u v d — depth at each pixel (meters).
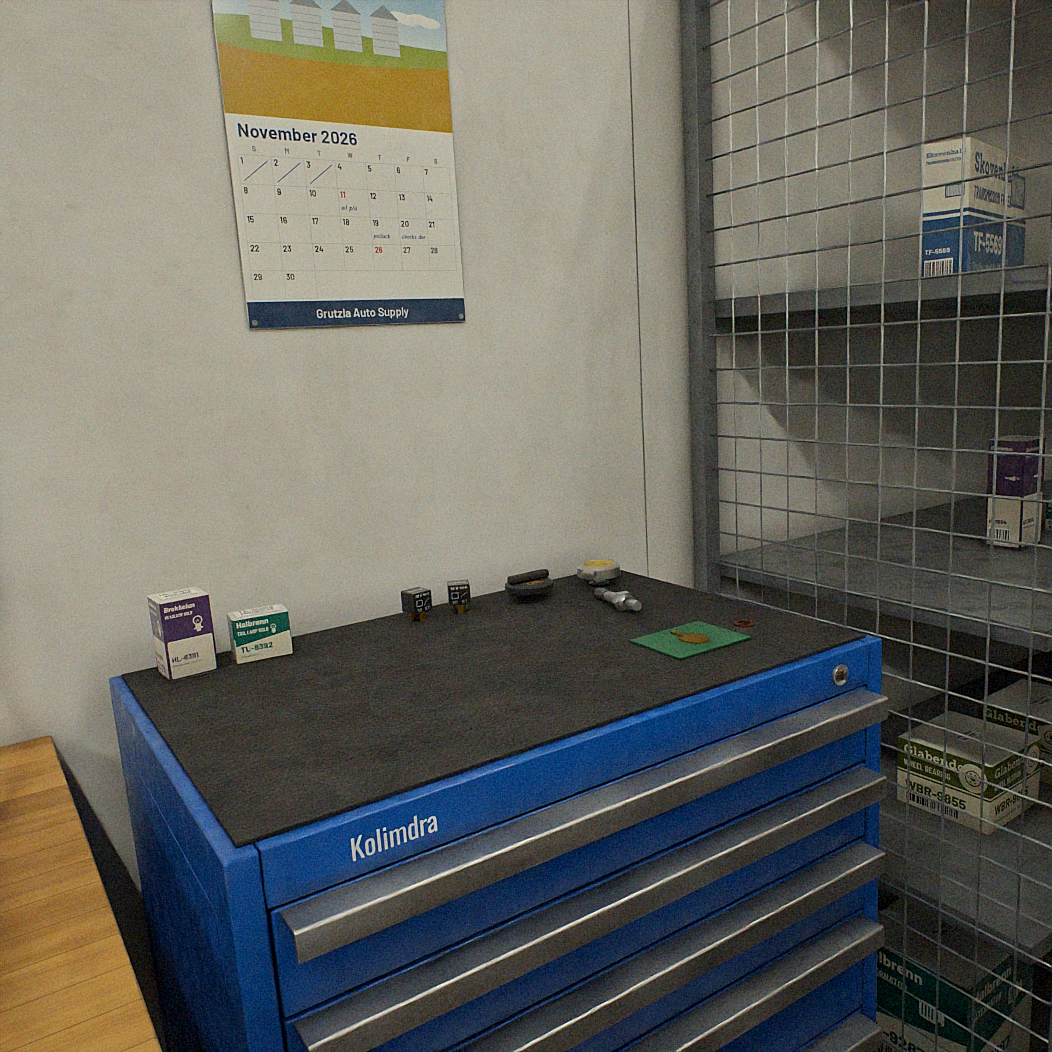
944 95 1.654
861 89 1.533
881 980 1.454
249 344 1.033
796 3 1.426
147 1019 0.533
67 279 0.925
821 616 1.655
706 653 0.926
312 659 0.978
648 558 1.407
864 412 1.647
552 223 1.233
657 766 0.798
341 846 0.637
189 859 0.704
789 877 0.921
